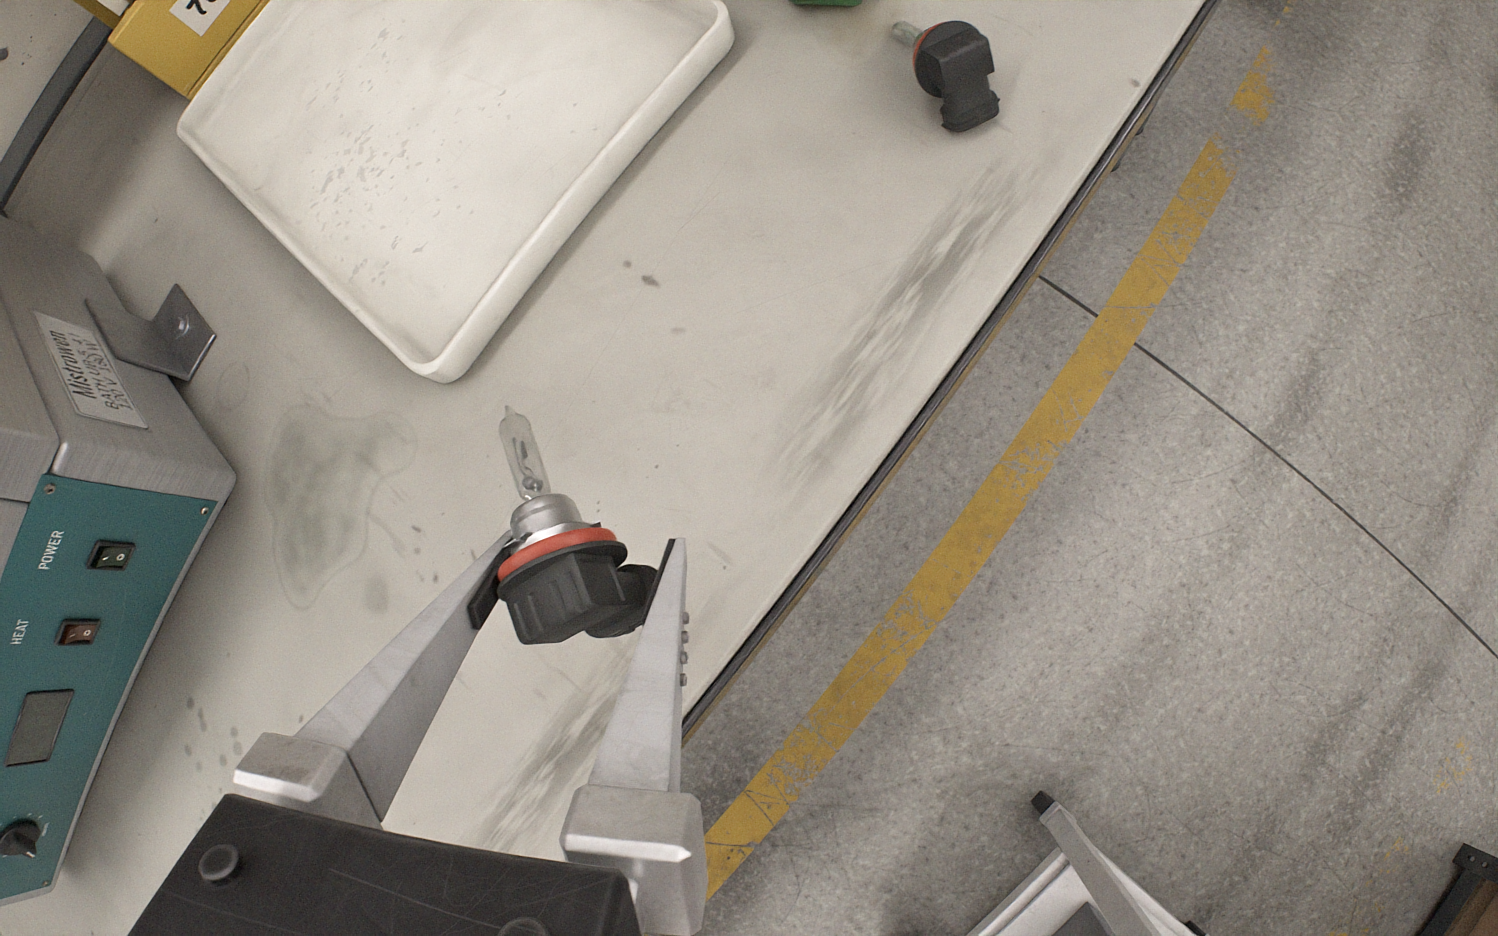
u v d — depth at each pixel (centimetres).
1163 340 110.2
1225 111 113.4
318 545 29.5
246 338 32.2
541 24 31.3
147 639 28.5
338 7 34.6
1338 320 104.7
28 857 24.9
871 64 28.3
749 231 28.0
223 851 7.5
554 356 28.7
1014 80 27.1
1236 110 113.0
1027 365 113.7
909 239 26.9
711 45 27.8
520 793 26.3
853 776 109.0
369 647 28.3
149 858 29.3
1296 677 98.3
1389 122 106.9
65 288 28.4
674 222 28.7
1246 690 99.7
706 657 25.9
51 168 40.1
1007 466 111.9
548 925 7.4
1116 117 26.1
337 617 28.8
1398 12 108.9
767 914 107.6
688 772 113.4
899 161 27.4
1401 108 106.6
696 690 25.8
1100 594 106.5
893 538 113.5
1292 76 111.8
